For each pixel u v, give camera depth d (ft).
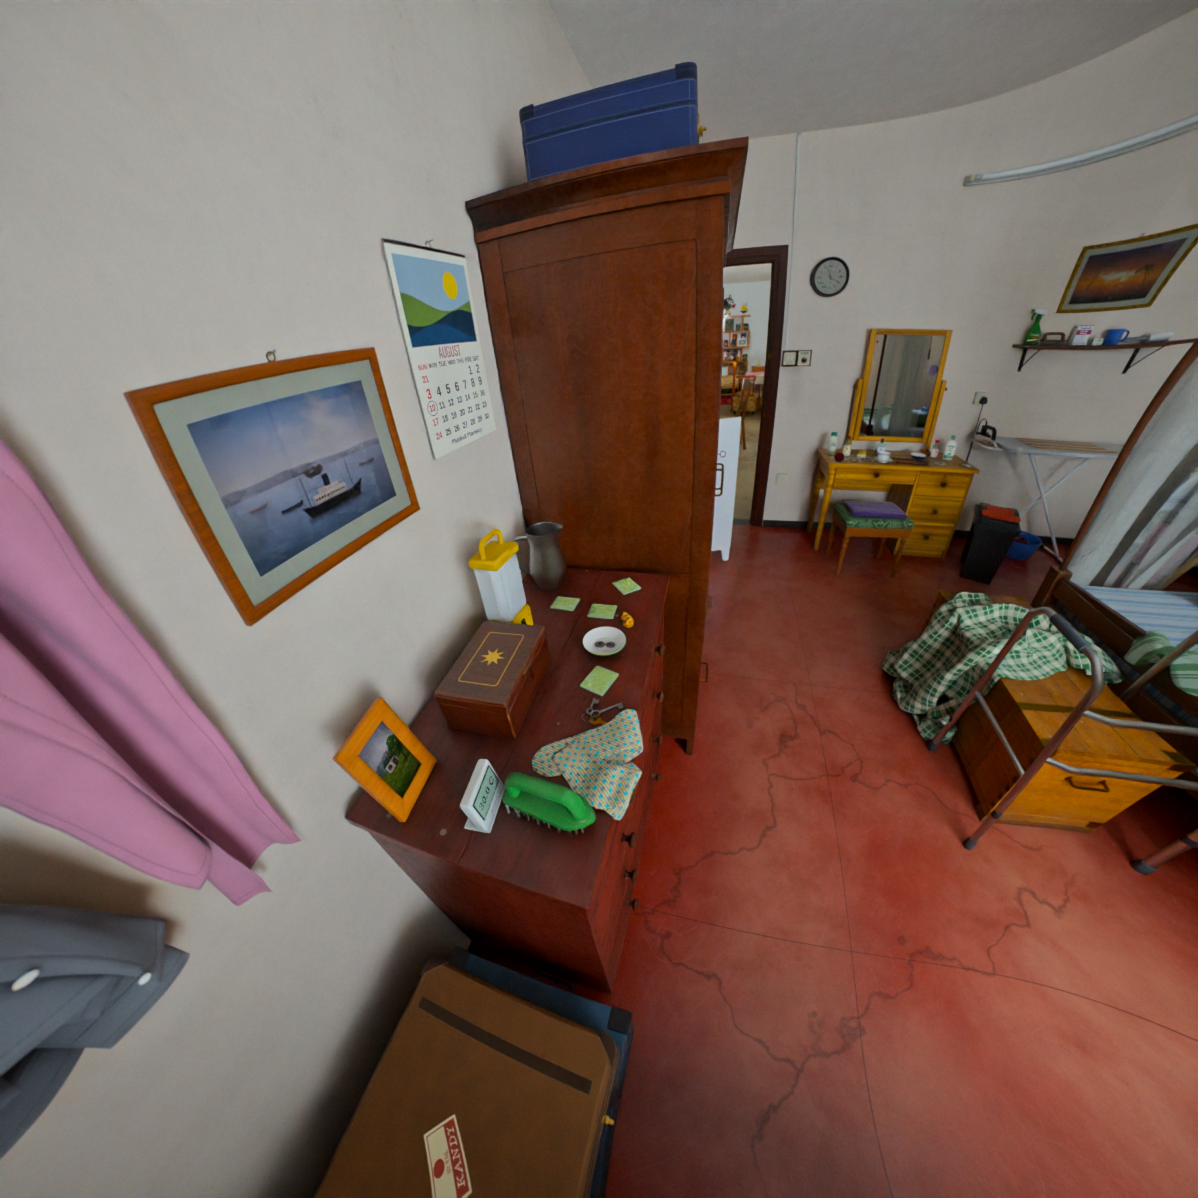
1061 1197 2.206
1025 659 4.395
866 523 8.317
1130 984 2.845
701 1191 2.307
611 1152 2.509
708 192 2.399
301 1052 1.862
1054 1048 2.623
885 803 4.697
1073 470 7.658
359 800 2.290
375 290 2.183
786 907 3.943
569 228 2.795
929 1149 2.337
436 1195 1.504
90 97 0.968
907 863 4.053
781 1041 2.979
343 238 1.900
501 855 1.964
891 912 3.682
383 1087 1.834
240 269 1.441
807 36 4.276
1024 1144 2.329
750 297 32.404
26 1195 1.043
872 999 3.099
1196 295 6.136
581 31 3.969
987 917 3.413
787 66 4.799
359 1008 2.331
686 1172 2.385
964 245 6.853
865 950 3.450
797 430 10.098
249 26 1.280
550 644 3.373
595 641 3.300
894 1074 2.646
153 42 1.069
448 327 2.834
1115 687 4.018
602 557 4.376
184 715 1.288
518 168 3.491
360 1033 2.318
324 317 1.896
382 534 2.498
